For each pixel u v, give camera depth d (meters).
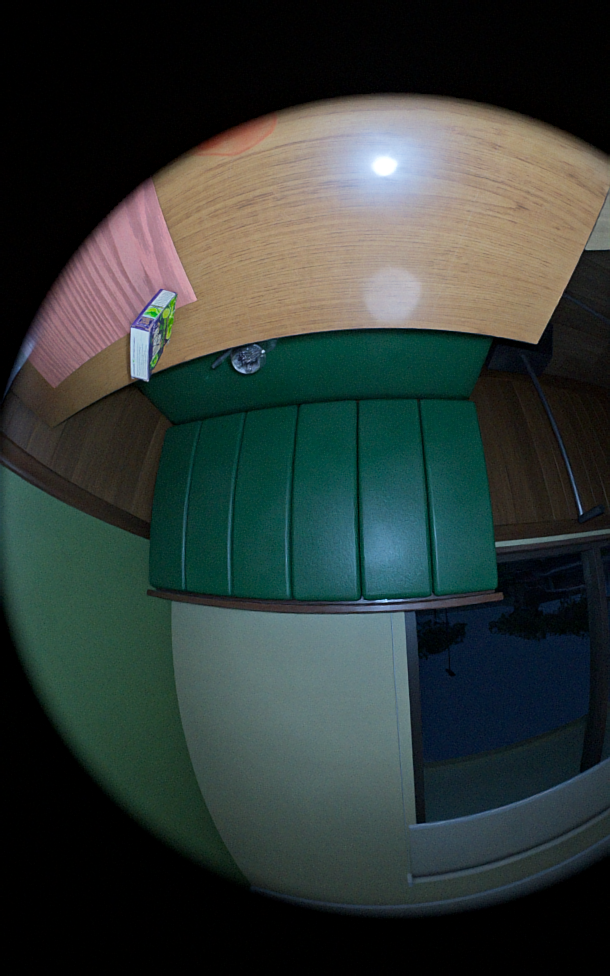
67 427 0.290
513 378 1.154
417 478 0.728
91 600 0.363
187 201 0.073
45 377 0.127
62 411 0.214
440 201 0.130
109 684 0.329
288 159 0.073
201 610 0.743
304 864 0.347
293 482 0.711
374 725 0.660
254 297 0.209
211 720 0.600
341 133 0.057
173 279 0.147
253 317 0.234
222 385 0.633
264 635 0.739
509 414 1.071
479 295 0.232
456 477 0.735
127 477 0.556
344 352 0.606
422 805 0.582
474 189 0.113
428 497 0.729
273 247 0.159
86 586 0.355
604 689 0.742
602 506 0.641
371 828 0.484
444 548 0.693
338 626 0.768
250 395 0.702
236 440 0.725
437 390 0.768
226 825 0.388
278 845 0.388
